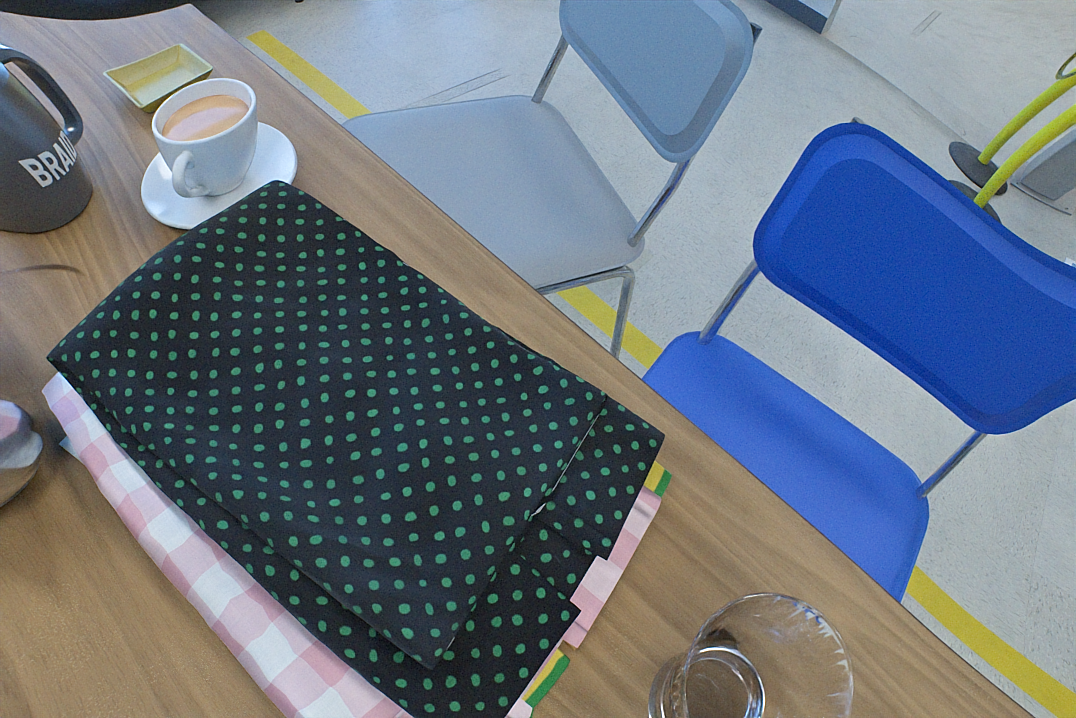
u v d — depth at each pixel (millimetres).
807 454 749
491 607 304
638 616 332
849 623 346
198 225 380
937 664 336
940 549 1206
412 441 335
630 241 903
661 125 795
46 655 265
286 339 358
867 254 624
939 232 564
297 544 279
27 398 330
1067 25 3495
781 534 375
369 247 407
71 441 293
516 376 373
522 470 336
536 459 341
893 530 703
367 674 267
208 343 347
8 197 373
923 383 661
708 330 803
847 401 1396
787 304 1542
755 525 375
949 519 1255
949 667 336
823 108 2182
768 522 378
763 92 2151
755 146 1930
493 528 319
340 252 405
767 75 2238
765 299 1538
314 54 1816
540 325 435
